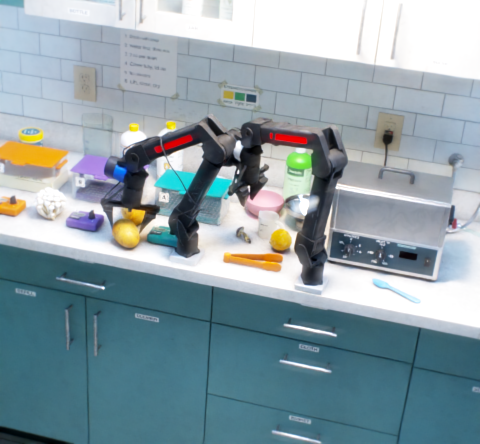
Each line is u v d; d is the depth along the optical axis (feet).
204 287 8.413
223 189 8.960
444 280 8.373
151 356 8.966
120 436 9.588
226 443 9.247
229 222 9.090
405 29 7.740
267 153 9.770
